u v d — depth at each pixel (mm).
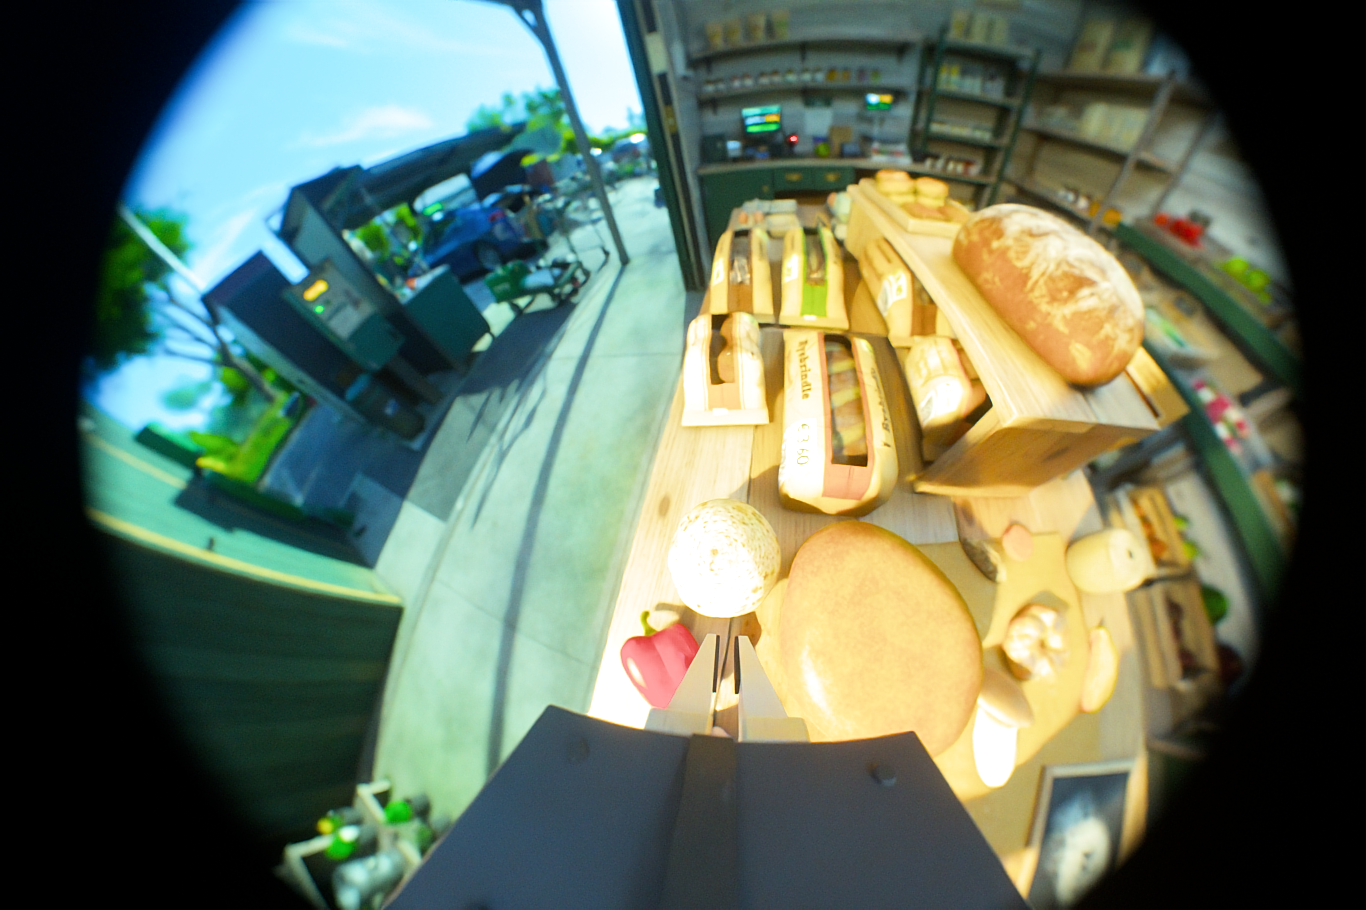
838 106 1308
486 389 2045
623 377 1739
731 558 213
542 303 2775
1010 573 209
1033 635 150
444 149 3773
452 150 4073
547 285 2437
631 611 286
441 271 1866
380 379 1860
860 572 192
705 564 215
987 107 914
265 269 943
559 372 1921
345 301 1211
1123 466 505
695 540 230
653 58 894
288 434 3421
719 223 1864
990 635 183
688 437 409
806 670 165
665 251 2890
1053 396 136
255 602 399
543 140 37488
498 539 1240
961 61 766
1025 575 201
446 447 1749
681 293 2219
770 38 1031
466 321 2220
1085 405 123
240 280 779
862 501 252
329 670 598
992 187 1209
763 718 67
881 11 712
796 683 167
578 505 1279
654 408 1538
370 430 2276
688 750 50
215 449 4257
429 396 2066
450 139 3786
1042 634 148
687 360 396
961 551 242
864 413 263
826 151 1353
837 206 607
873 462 236
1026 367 155
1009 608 190
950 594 157
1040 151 922
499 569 1144
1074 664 126
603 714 221
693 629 265
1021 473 207
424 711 739
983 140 991
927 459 302
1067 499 223
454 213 3464
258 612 399
